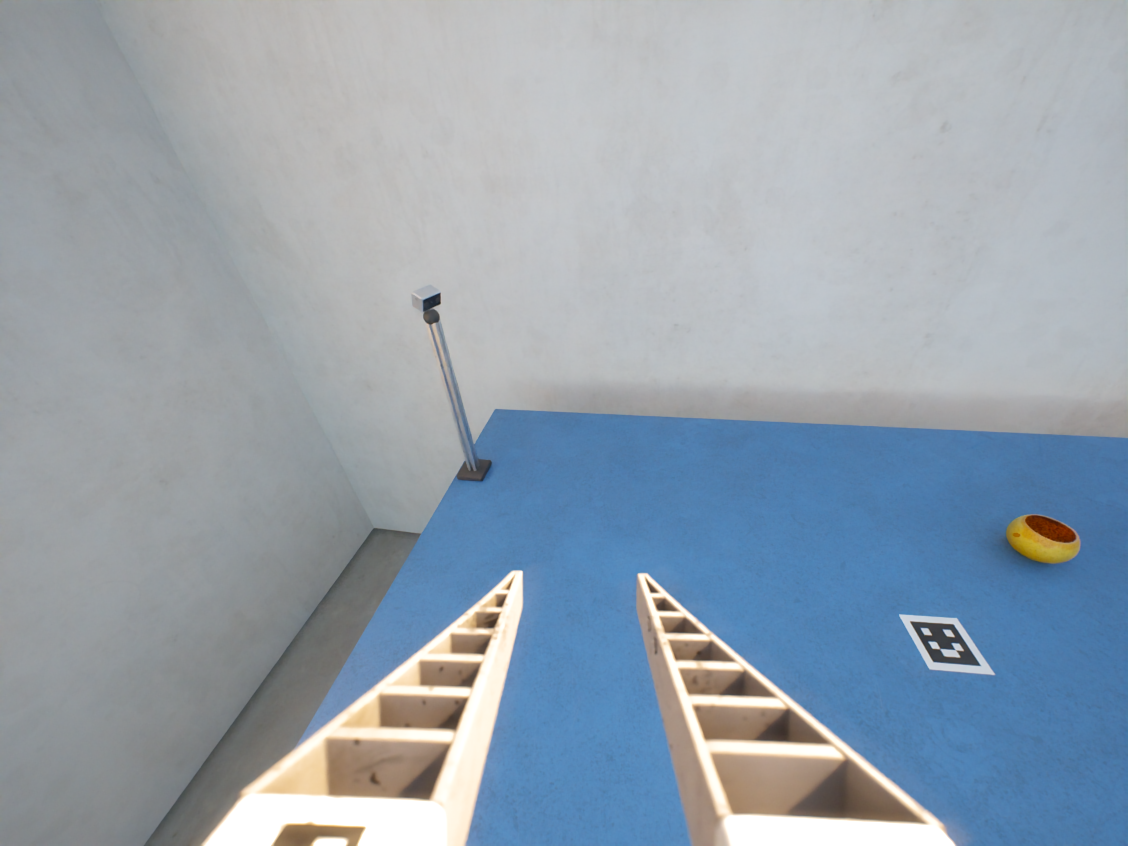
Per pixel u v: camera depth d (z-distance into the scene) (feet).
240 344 4.223
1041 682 1.684
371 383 4.671
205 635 4.042
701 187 2.930
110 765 3.383
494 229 3.399
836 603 2.011
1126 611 1.876
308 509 5.163
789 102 2.577
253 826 0.217
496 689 0.372
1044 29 2.210
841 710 1.661
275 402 4.641
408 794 0.274
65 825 3.143
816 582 2.106
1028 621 1.874
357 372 4.619
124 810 3.493
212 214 3.863
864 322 3.219
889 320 3.174
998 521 2.307
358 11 2.767
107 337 3.215
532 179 3.126
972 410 3.438
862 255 2.965
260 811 0.224
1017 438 2.822
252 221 3.818
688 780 0.279
